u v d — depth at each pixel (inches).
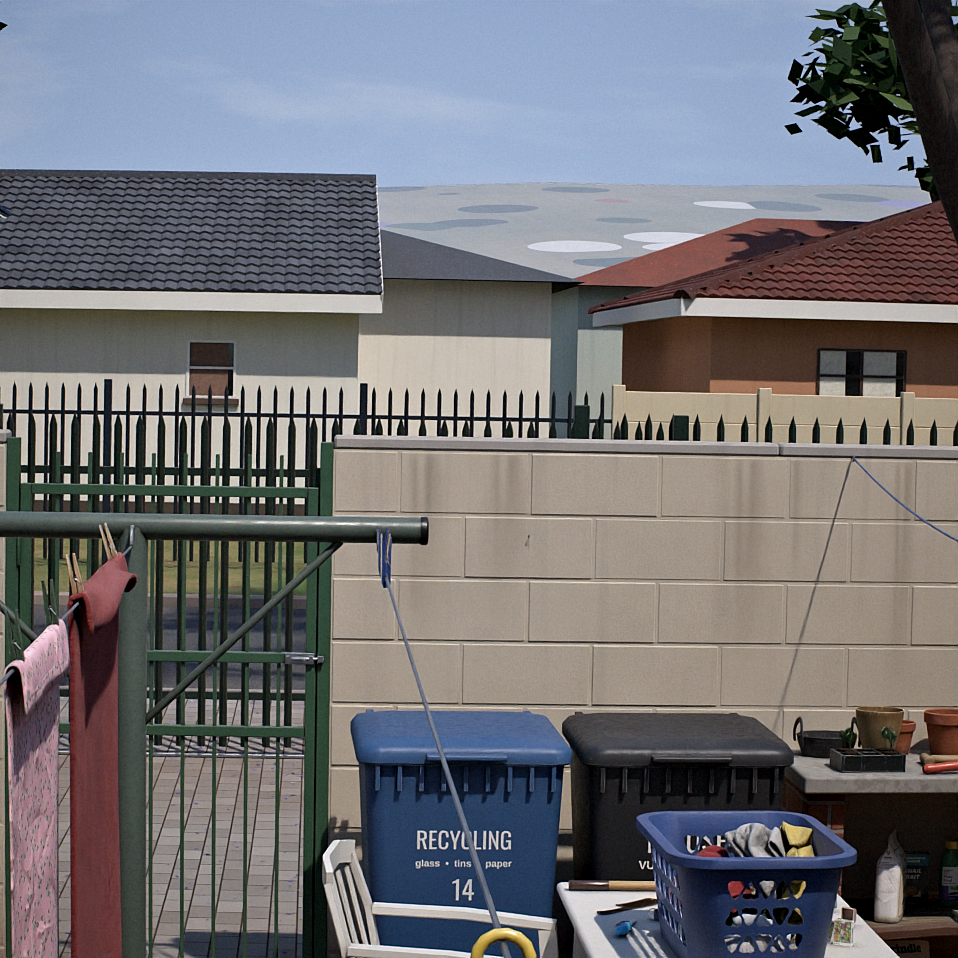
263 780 485.99
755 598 311.32
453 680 309.56
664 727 285.85
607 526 309.83
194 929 355.59
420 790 273.16
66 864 399.03
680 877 215.48
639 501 309.84
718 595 311.02
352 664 308.73
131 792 164.02
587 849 280.30
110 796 147.49
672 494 310.12
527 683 310.12
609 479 309.50
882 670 312.74
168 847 415.92
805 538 311.34
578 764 287.56
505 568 309.26
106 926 146.30
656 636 310.91
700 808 276.01
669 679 311.12
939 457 311.82
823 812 293.05
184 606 307.77
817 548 311.49
